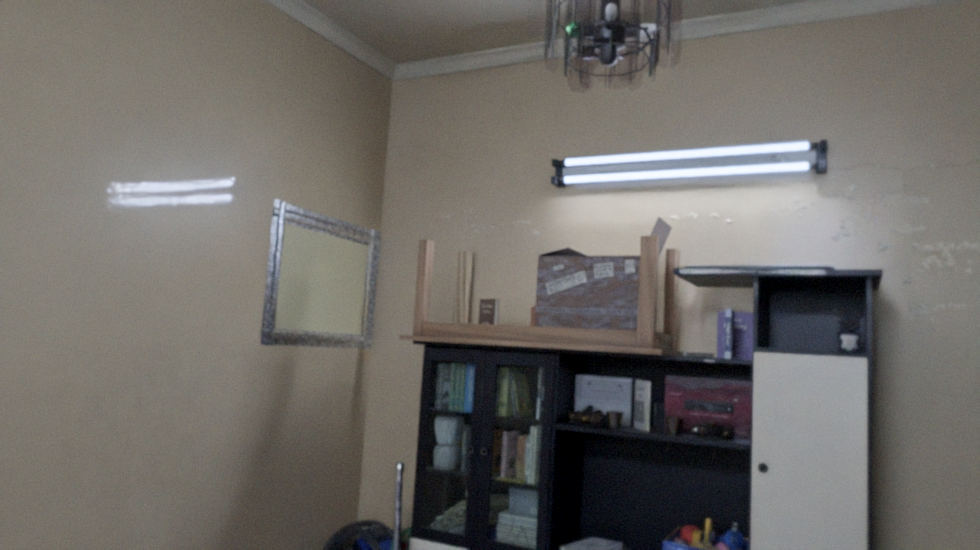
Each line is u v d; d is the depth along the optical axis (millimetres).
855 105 3111
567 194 3670
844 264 3049
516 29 3648
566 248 3215
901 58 3054
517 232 3771
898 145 3015
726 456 3141
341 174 3858
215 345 3100
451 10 3486
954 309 2849
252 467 3291
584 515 3391
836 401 2573
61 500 2499
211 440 3081
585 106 3689
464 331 3292
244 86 3245
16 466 2365
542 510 3060
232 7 3182
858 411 2537
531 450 3198
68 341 2521
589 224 3594
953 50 2969
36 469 2423
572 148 3691
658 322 3374
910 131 3002
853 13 3150
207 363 3062
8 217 2342
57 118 2485
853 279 2690
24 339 2387
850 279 2696
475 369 3292
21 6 2377
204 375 3047
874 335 2964
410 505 3846
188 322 2974
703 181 3365
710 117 3390
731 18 3353
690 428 3003
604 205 3572
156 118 2837
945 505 2779
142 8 2780
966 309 2831
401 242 4097
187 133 2968
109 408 2660
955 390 2813
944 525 2772
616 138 3589
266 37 3366
